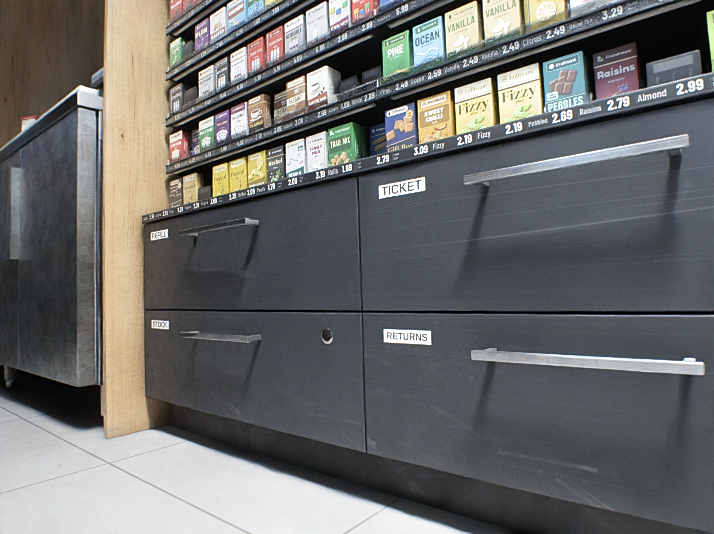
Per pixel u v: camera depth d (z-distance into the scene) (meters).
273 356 0.907
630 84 0.613
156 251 1.203
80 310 1.184
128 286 1.233
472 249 0.650
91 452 1.071
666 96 0.502
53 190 1.306
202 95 1.217
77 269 1.184
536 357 0.551
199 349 1.069
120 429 1.194
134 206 1.257
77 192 1.195
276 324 0.903
